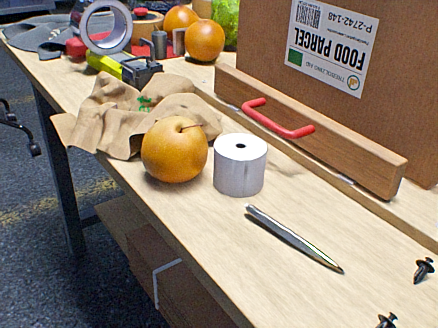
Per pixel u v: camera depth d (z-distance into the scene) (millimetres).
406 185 543
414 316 400
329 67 599
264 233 484
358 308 404
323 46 597
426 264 436
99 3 768
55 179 1273
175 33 914
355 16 540
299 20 618
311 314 396
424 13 468
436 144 505
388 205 508
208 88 767
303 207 526
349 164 534
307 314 396
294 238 463
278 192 549
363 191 529
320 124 554
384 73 532
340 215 516
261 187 551
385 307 407
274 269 440
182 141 508
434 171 519
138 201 543
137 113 613
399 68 513
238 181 522
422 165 529
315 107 646
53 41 895
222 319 918
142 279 1132
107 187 1810
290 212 517
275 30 665
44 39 952
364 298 414
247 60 744
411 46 492
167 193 537
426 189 535
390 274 441
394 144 552
